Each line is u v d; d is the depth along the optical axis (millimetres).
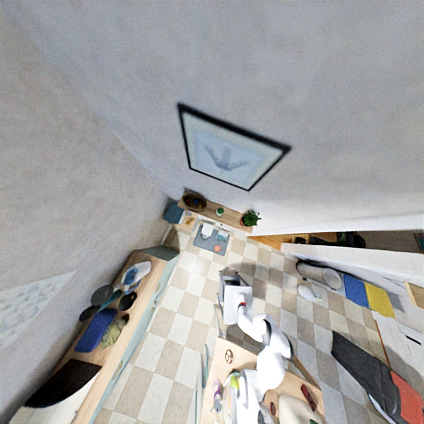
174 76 299
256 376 832
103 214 724
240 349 1129
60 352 900
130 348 1121
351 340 1935
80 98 476
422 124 250
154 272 1126
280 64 226
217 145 428
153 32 253
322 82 230
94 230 712
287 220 850
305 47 206
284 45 210
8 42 355
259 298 1928
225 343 1127
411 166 314
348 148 311
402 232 2132
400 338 1885
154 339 1610
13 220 444
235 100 294
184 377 1544
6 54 356
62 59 384
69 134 477
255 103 286
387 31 186
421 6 174
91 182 599
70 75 419
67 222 574
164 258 1266
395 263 1023
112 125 565
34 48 383
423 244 1912
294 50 211
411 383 1784
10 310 547
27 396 841
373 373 1534
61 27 318
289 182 486
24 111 390
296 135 318
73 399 799
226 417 962
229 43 226
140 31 260
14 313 563
